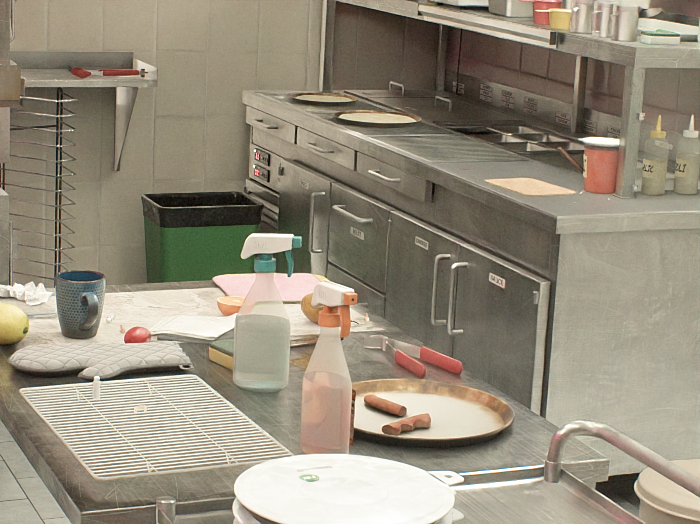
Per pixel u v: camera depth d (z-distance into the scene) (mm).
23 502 4702
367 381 2827
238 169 6681
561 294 4516
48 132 6349
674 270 4643
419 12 5789
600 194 4762
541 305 4517
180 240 6247
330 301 2438
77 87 6354
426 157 5242
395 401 2785
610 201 4664
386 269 5409
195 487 2356
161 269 6273
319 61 6715
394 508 2030
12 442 5179
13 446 5144
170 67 6479
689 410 4770
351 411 2496
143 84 6120
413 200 5291
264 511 1997
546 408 4580
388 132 5718
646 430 4727
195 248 6279
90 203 6474
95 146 6432
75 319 3029
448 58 6895
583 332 4571
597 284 4554
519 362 4624
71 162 6409
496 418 2724
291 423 2650
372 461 2191
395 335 3189
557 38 4989
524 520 2270
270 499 2036
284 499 2039
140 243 6590
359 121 5797
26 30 6232
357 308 3373
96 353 2875
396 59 6844
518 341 4624
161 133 6524
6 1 4267
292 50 6660
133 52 6405
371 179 5579
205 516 2226
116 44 6376
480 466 2500
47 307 3256
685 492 3390
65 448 2485
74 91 6353
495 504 2323
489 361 4784
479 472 2387
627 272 4584
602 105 5835
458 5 5599
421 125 5920
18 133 6305
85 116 6391
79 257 6505
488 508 2306
